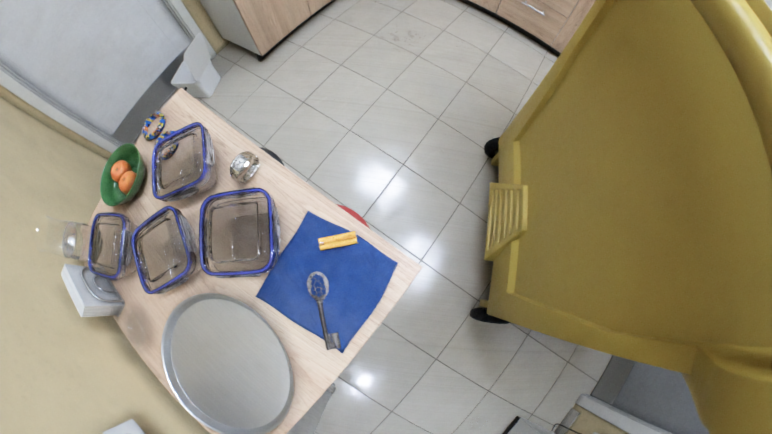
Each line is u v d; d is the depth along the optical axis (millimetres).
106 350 395
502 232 930
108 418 258
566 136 612
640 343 255
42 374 192
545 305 605
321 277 497
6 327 169
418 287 1203
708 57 149
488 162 1333
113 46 944
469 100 1425
